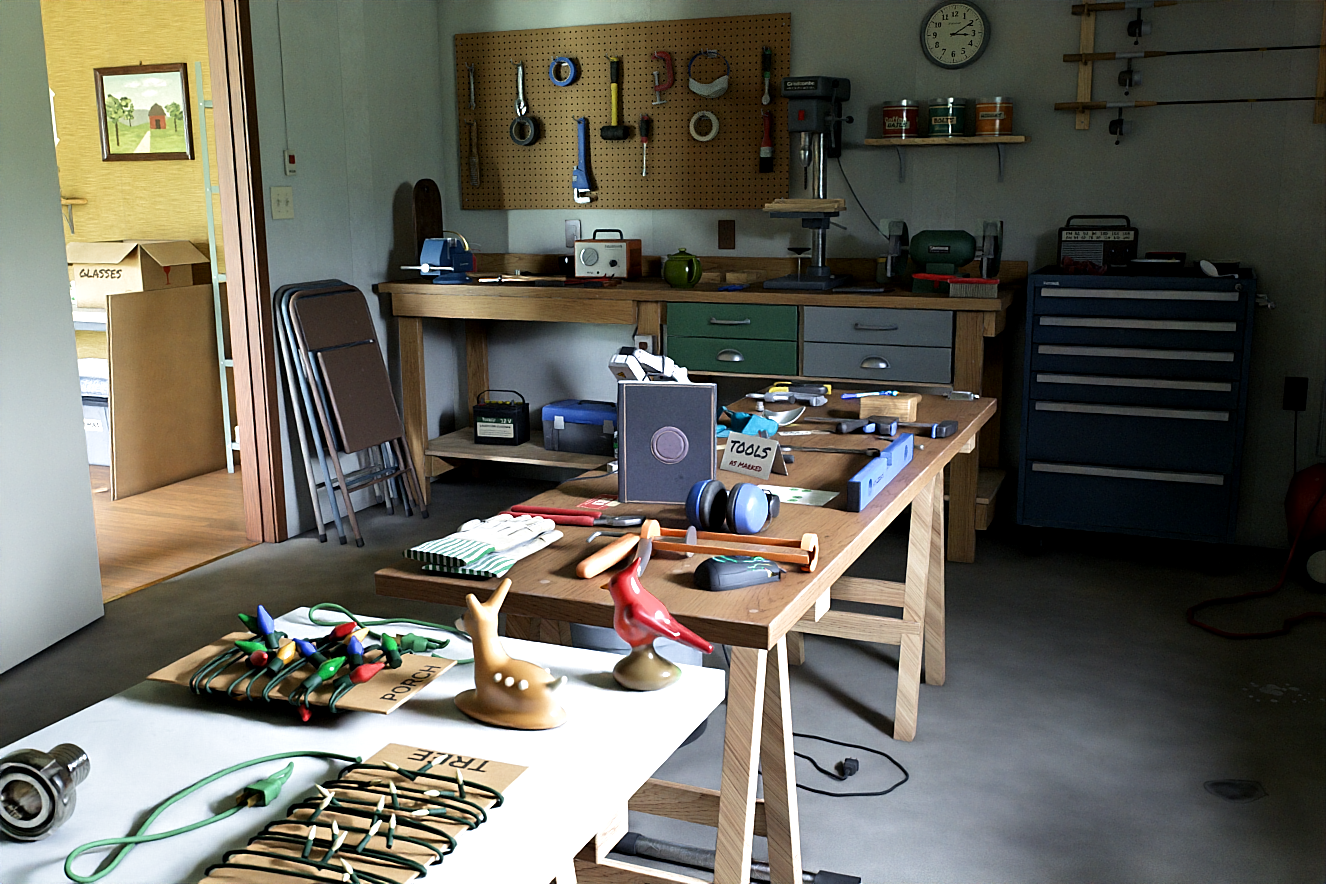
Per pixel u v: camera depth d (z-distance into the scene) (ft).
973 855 8.120
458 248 16.213
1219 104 14.008
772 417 9.480
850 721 10.137
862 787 9.040
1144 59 14.218
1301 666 11.157
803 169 15.998
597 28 16.646
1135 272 13.622
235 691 4.437
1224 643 11.722
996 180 15.098
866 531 6.692
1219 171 14.135
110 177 20.542
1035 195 14.956
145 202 20.352
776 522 6.826
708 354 14.880
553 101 17.096
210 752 4.144
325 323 15.293
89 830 3.653
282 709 4.476
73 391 12.146
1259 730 9.889
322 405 14.959
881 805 8.779
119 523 16.307
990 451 15.501
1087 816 8.596
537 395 18.161
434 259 15.897
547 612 5.686
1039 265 15.089
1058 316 13.656
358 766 3.765
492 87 17.418
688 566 6.071
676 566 6.073
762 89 15.930
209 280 20.138
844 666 11.275
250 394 14.976
